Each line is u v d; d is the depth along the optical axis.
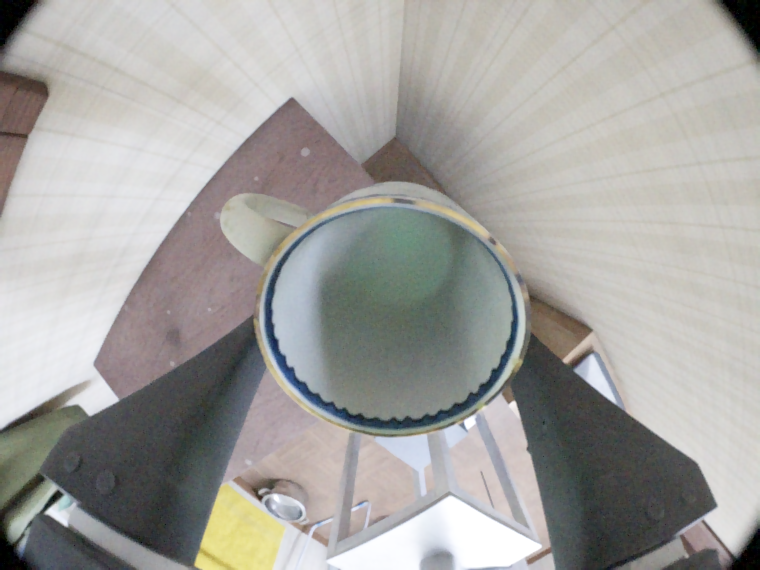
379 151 1.092
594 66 0.188
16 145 0.092
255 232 0.065
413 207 0.058
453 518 0.487
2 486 0.158
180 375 0.057
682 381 0.365
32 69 0.073
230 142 0.380
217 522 0.821
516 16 0.212
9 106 0.067
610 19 0.130
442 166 0.893
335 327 0.113
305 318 0.097
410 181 1.169
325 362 0.096
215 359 0.064
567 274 0.633
